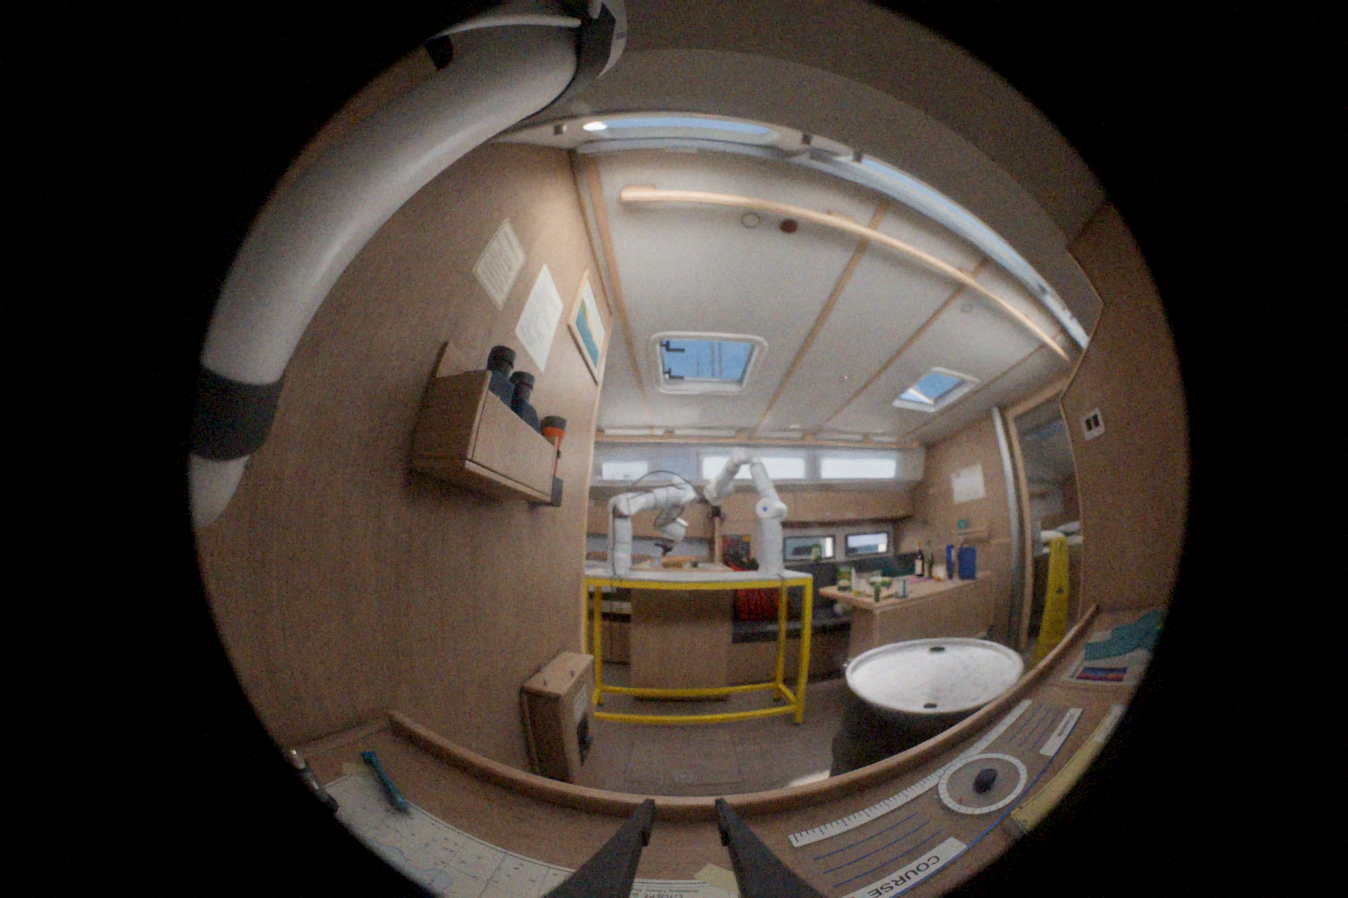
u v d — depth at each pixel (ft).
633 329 4.156
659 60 0.415
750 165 1.745
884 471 8.626
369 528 0.622
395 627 0.652
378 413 0.665
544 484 1.478
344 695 0.292
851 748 1.339
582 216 2.187
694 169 1.825
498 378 1.109
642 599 5.752
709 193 1.933
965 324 3.080
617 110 0.704
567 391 2.538
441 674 0.821
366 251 0.409
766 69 0.436
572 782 1.266
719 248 2.752
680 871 0.212
